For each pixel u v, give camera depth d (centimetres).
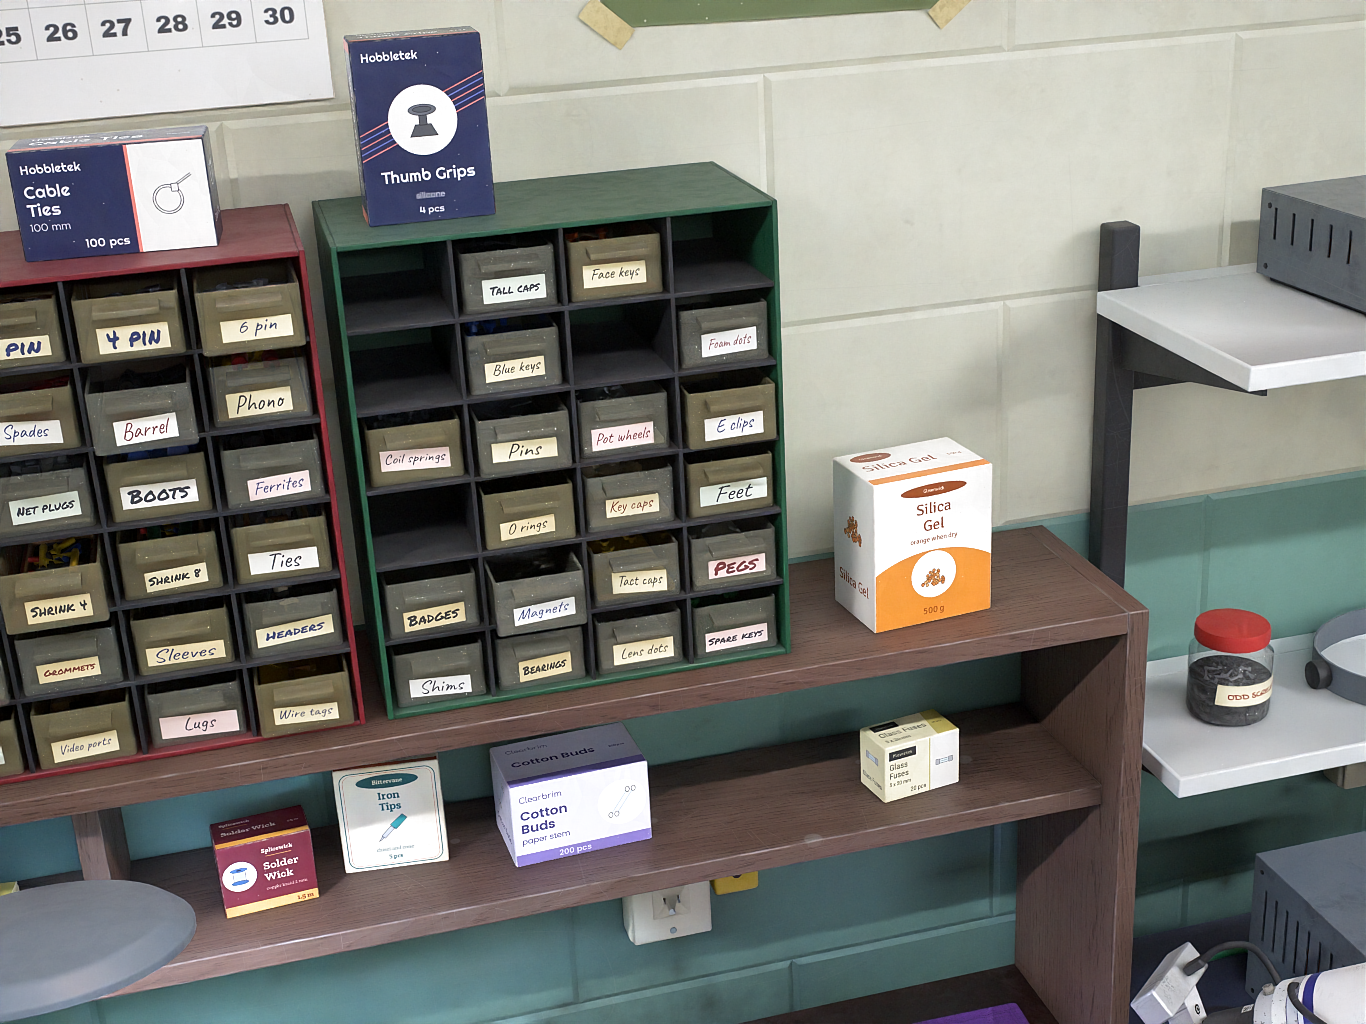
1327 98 149.6
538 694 130.1
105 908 102.9
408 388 124.1
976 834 166.3
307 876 136.4
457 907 135.2
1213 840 174.2
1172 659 163.6
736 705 154.7
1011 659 160.6
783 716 156.5
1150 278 148.9
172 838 144.8
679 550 130.9
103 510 117.2
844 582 140.6
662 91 134.5
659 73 133.9
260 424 118.2
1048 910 161.9
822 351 145.3
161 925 100.7
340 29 126.8
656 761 154.5
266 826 135.8
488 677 129.9
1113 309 143.5
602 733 144.8
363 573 132.6
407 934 134.5
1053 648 152.8
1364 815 178.5
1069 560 148.1
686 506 131.7
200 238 116.3
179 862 142.9
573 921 158.0
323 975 152.9
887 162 141.1
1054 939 161.5
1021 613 139.1
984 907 169.5
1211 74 146.0
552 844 140.1
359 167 120.5
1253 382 125.8
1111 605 139.7
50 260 115.2
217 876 137.4
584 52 131.9
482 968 156.9
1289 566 165.3
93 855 126.6
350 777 137.3
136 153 113.7
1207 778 144.8
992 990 168.3
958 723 158.1
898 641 135.6
